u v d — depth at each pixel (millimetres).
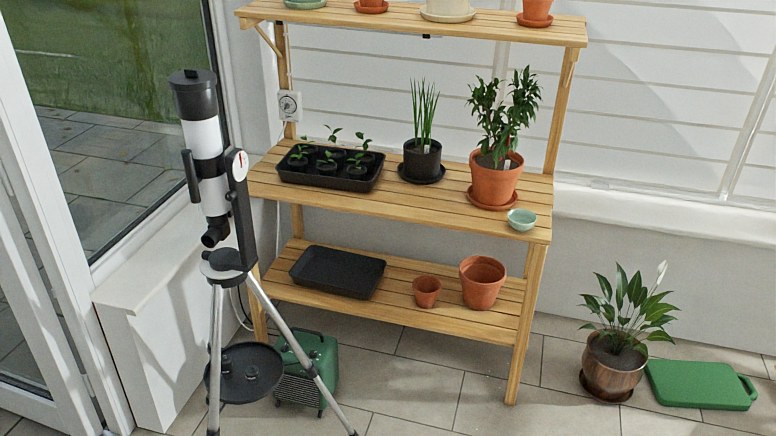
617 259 2388
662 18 1966
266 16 1817
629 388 2136
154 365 1941
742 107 2056
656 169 2270
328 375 2066
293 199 1949
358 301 2263
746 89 2021
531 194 1995
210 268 1490
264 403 2187
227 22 2293
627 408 2193
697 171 2230
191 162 1265
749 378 2326
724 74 2015
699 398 2194
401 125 2468
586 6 2010
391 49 2292
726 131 2123
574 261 2449
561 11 2040
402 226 2595
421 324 2160
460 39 2197
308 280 2283
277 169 2004
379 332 2513
